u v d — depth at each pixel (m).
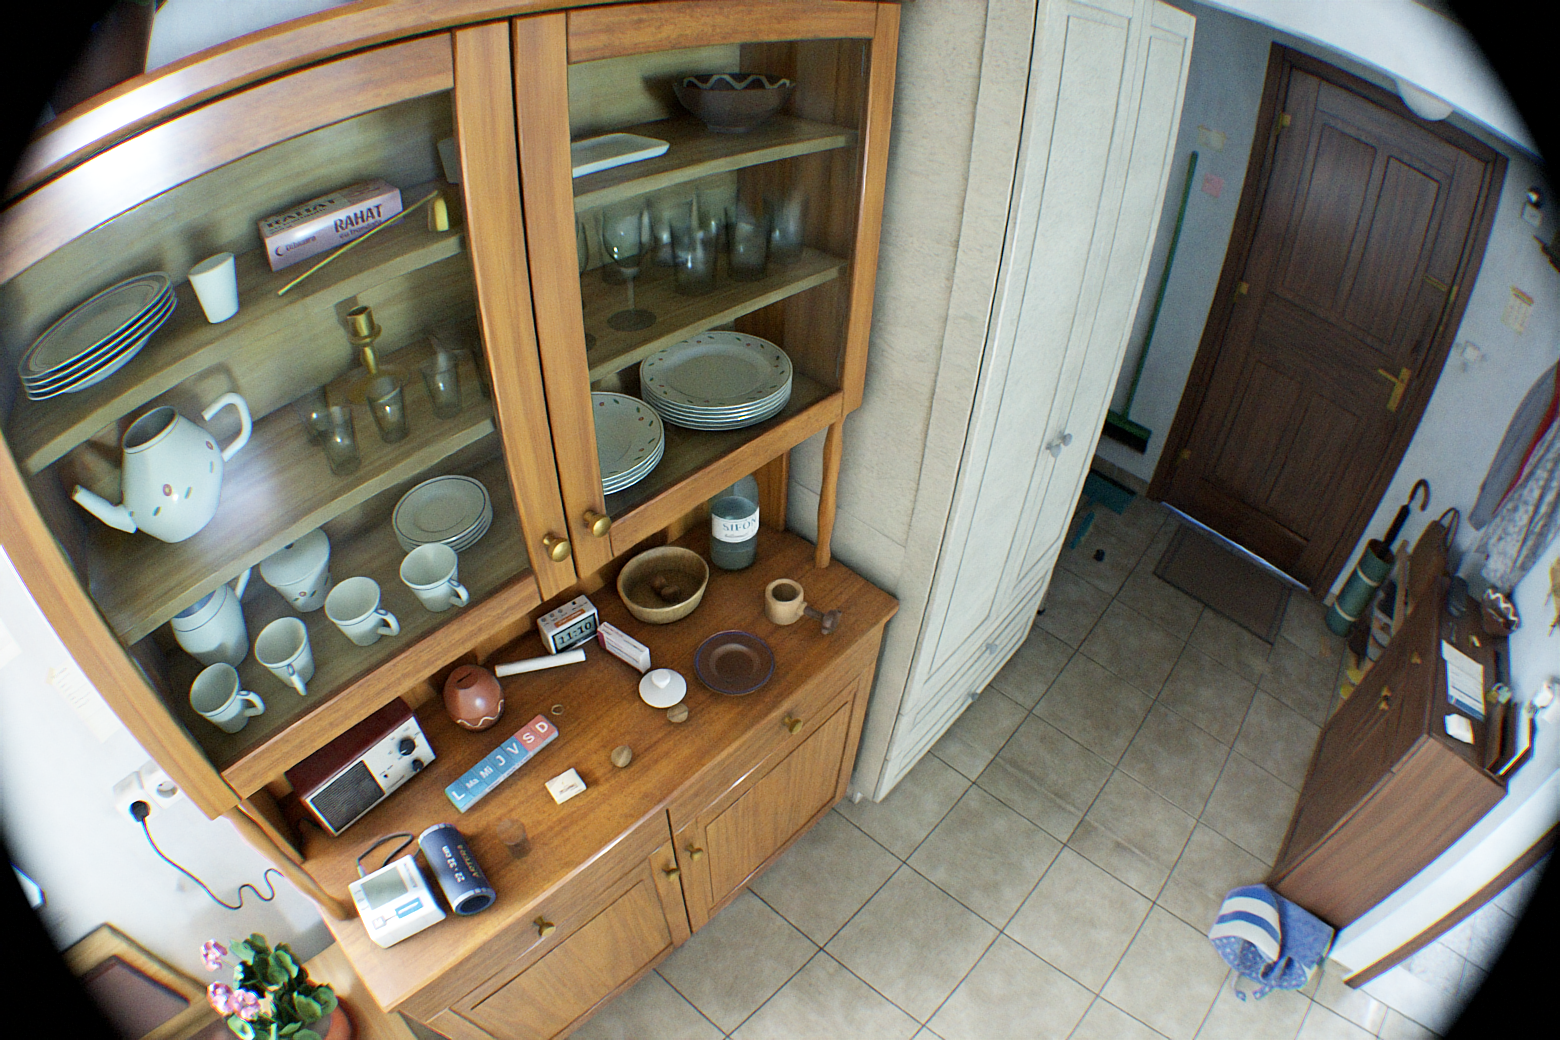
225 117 0.369
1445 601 1.452
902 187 1.028
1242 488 2.745
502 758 1.104
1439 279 1.736
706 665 1.281
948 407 1.168
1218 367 2.598
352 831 0.987
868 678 1.581
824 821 1.966
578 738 1.171
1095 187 1.094
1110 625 2.536
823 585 1.457
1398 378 2.023
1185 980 1.536
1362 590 2.320
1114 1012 1.496
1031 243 1.007
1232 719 2.205
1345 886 1.427
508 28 0.508
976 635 1.798
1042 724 2.219
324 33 0.381
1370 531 2.345
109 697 0.466
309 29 0.370
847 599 1.431
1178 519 3.002
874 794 1.920
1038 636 2.494
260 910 1.053
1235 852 1.824
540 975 1.127
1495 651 1.301
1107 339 1.529
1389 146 1.666
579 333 0.749
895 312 1.154
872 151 0.949
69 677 0.631
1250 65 1.896
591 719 1.201
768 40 0.720
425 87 0.486
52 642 0.598
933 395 1.182
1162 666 2.391
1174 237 2.435
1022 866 1.853
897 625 1.510
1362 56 0.706
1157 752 2.123
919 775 2.084
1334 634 2.486
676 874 1.255
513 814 1.054
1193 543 2.873
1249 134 2.046
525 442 0.764
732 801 1.369
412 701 1.168
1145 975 1.567
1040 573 2.052
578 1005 1.333
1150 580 2.713
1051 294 1.146
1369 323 2.036
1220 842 1.857
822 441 1.416
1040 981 1.589
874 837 1.931
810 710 1.415
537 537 0.842
